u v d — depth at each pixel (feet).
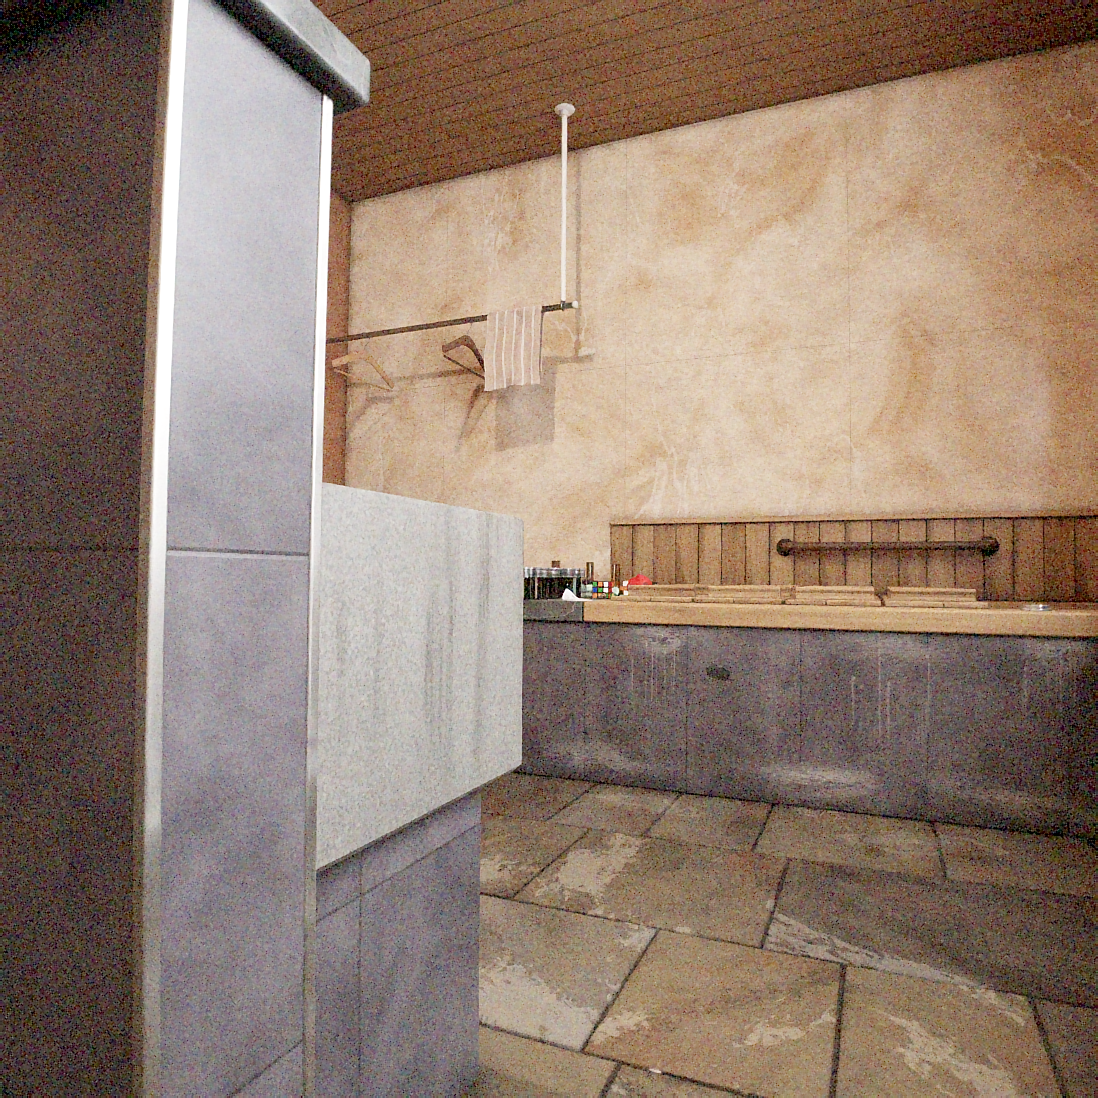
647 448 10.388
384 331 10.972
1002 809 5.748
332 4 8.105
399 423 12.041
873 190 9.320
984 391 8.764
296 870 1.484
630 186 10.612
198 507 1.272
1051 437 8.475
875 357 9.256
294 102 1.482
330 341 11.373
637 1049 3.031
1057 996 3.396
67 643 1.264
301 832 1.499
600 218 10.778
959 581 8.773
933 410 8.977
